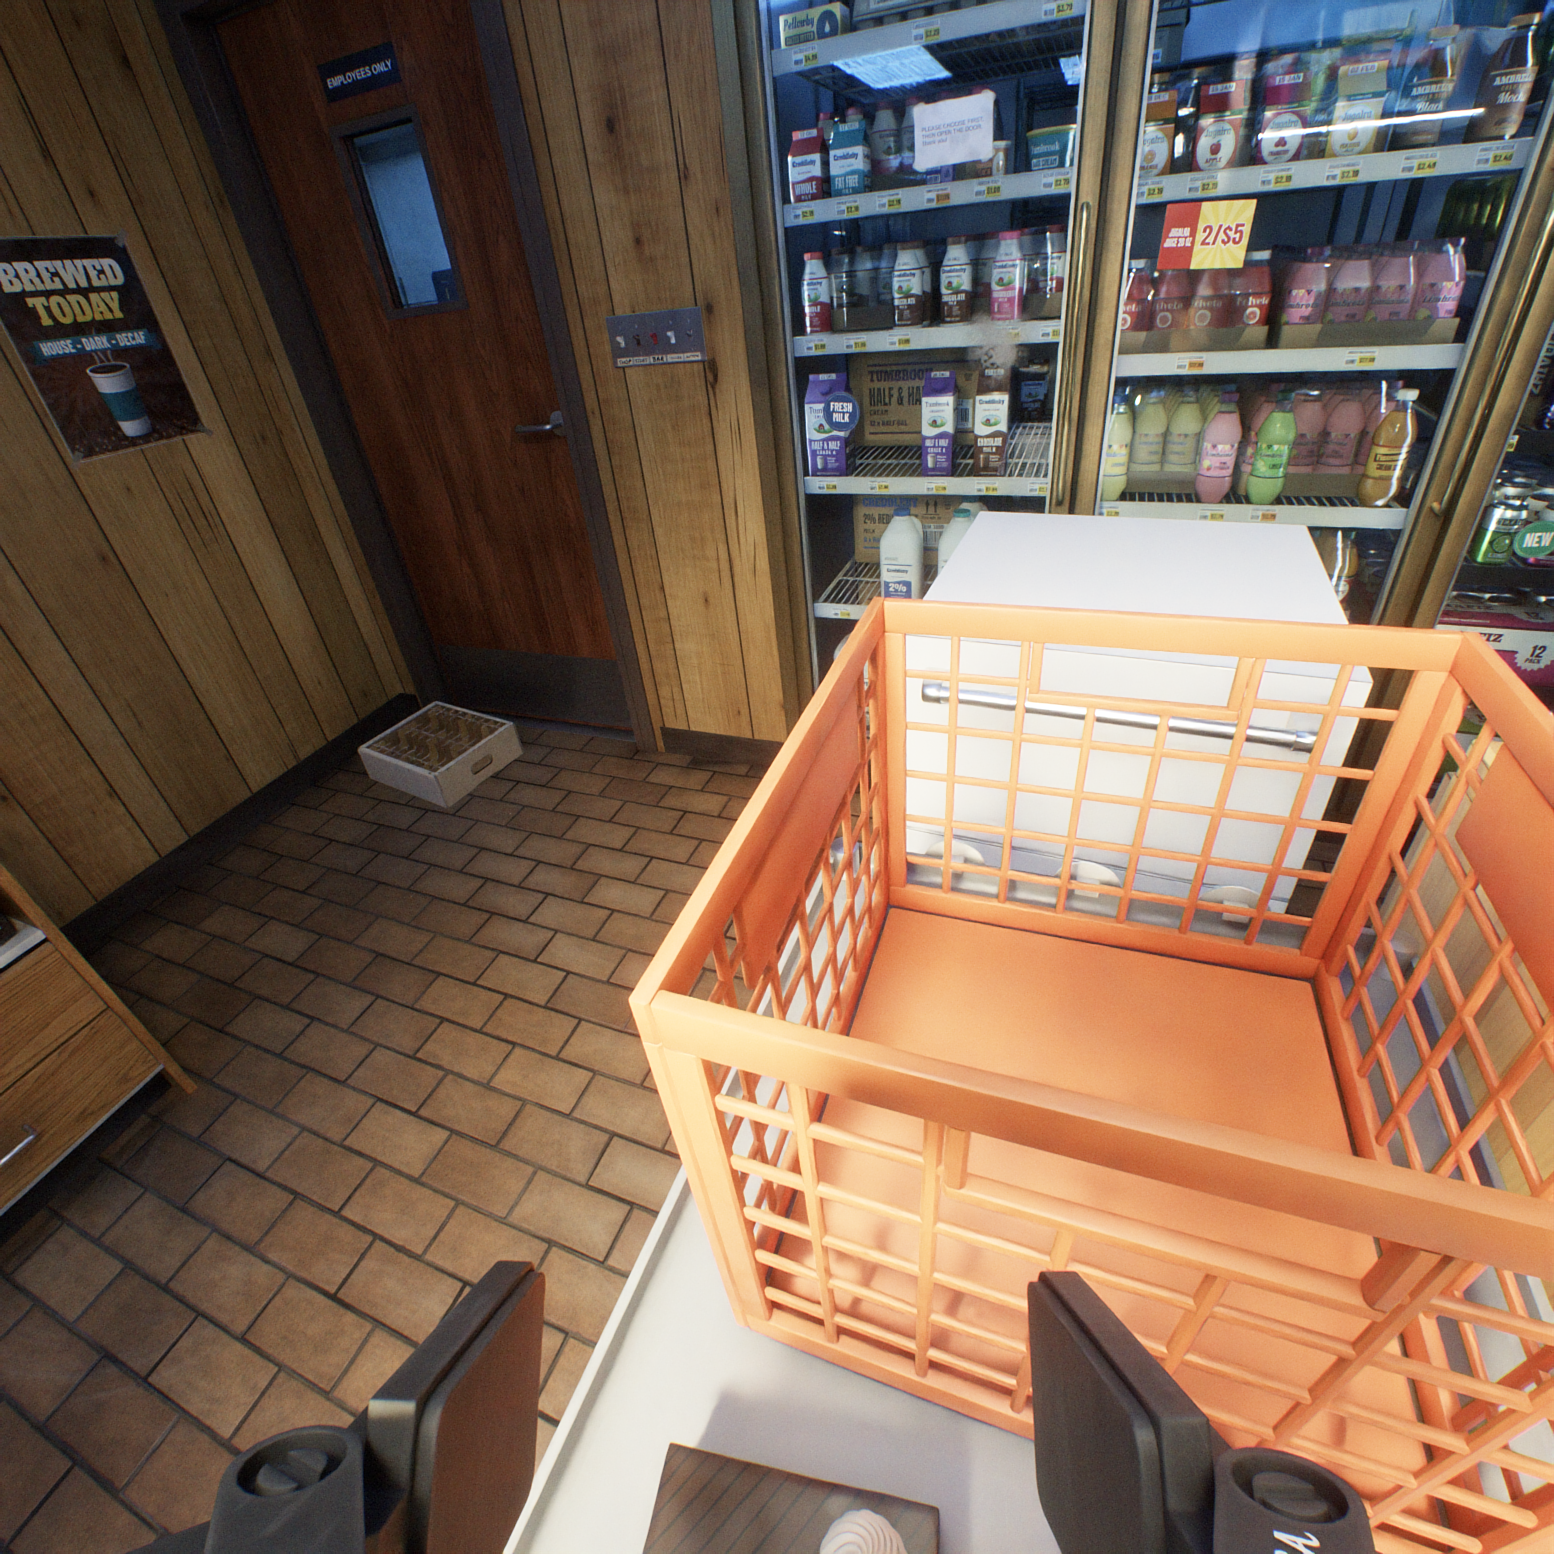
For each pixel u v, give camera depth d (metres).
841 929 0.488
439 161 1.750
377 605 2.591
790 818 0.357
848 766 0.452
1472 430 1.221
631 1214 1.253
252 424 2.164
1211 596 1.111
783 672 2.101
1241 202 1.223
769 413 1.718
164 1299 1.195
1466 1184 0.168
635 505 1.995
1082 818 1.149
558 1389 1.052
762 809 0.317
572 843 2.110
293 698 2.403
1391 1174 0.172
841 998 0.531
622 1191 1.287
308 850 2.203
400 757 2.363
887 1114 0.476
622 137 1.518
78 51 1.659
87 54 1.675
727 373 1.714
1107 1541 0.080
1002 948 0.578
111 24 1.707
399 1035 1.610
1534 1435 0.321
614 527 2.057
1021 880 0.629
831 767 0.416
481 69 1.605
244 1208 1.314
